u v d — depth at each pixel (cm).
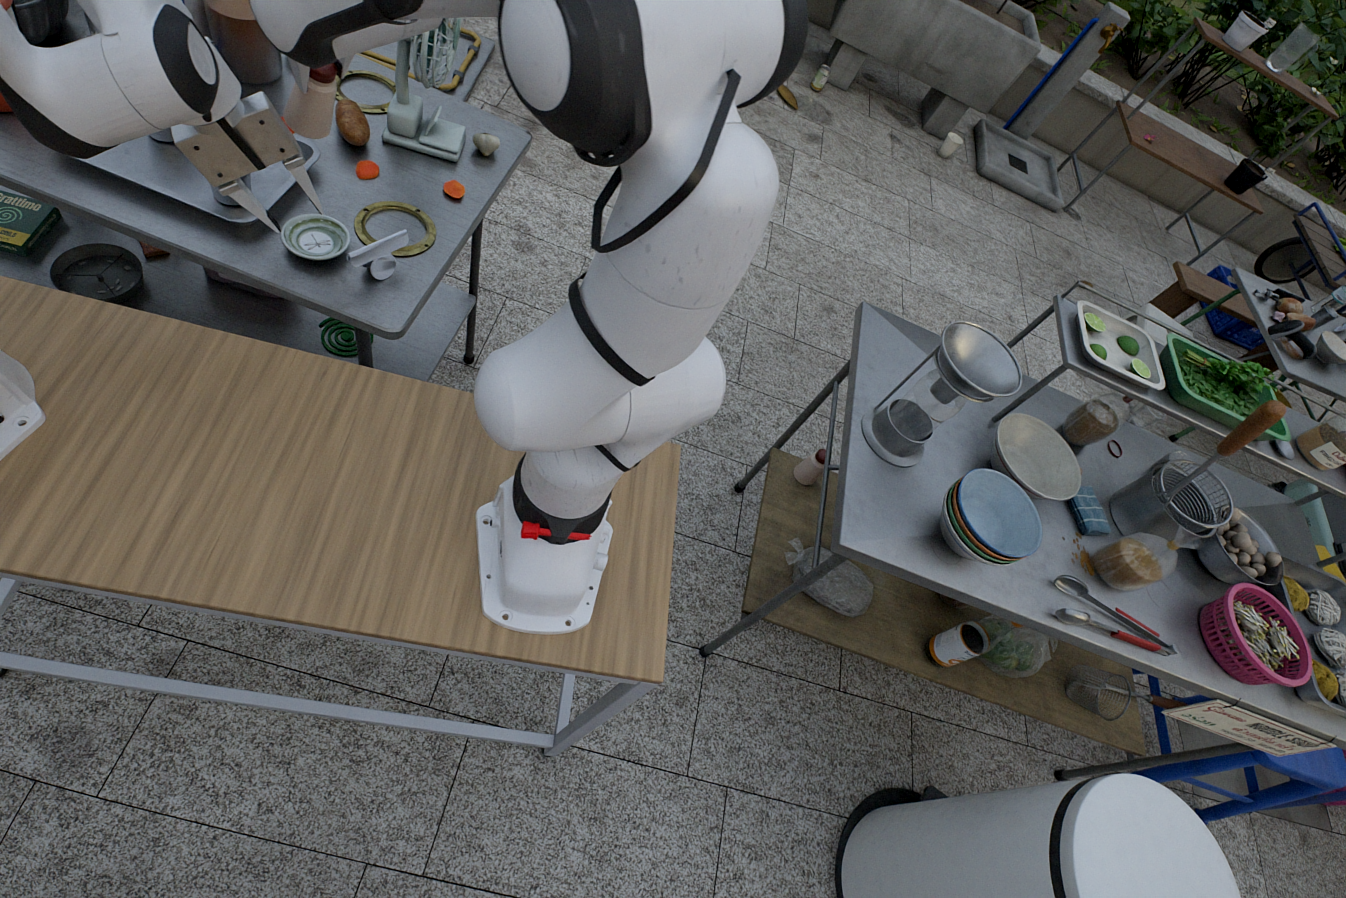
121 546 76.4
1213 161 362.2
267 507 83.9
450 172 123.6
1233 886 108.8
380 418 95.0
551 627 87.1
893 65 342.2
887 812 156.9
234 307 146.4
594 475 74.3
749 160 43.5
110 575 74.6
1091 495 133.5
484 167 127.2
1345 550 243.4
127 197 99.0
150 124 68.2
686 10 38.8
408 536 87.9
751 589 156.5
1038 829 111.7
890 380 134.1
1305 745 128.8
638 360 55.5
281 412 90.7
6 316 84.9
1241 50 318.1
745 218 44.5
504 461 98.0
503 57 41.3
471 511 92.5
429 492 91.9
